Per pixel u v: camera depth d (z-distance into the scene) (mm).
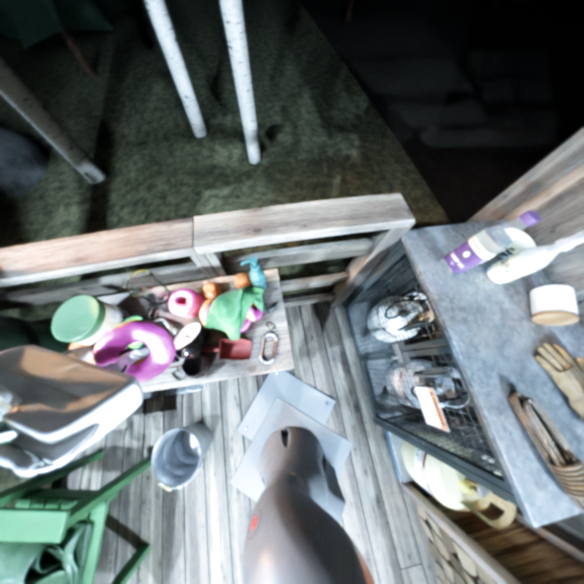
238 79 1457
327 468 563
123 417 175
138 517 1048
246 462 606
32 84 3005
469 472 575
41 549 598
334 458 609
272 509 286
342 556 242
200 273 774
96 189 2025
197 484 1108
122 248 549
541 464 445
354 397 1279
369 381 1305
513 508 677
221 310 540
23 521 583
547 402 495
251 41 3513
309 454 512
